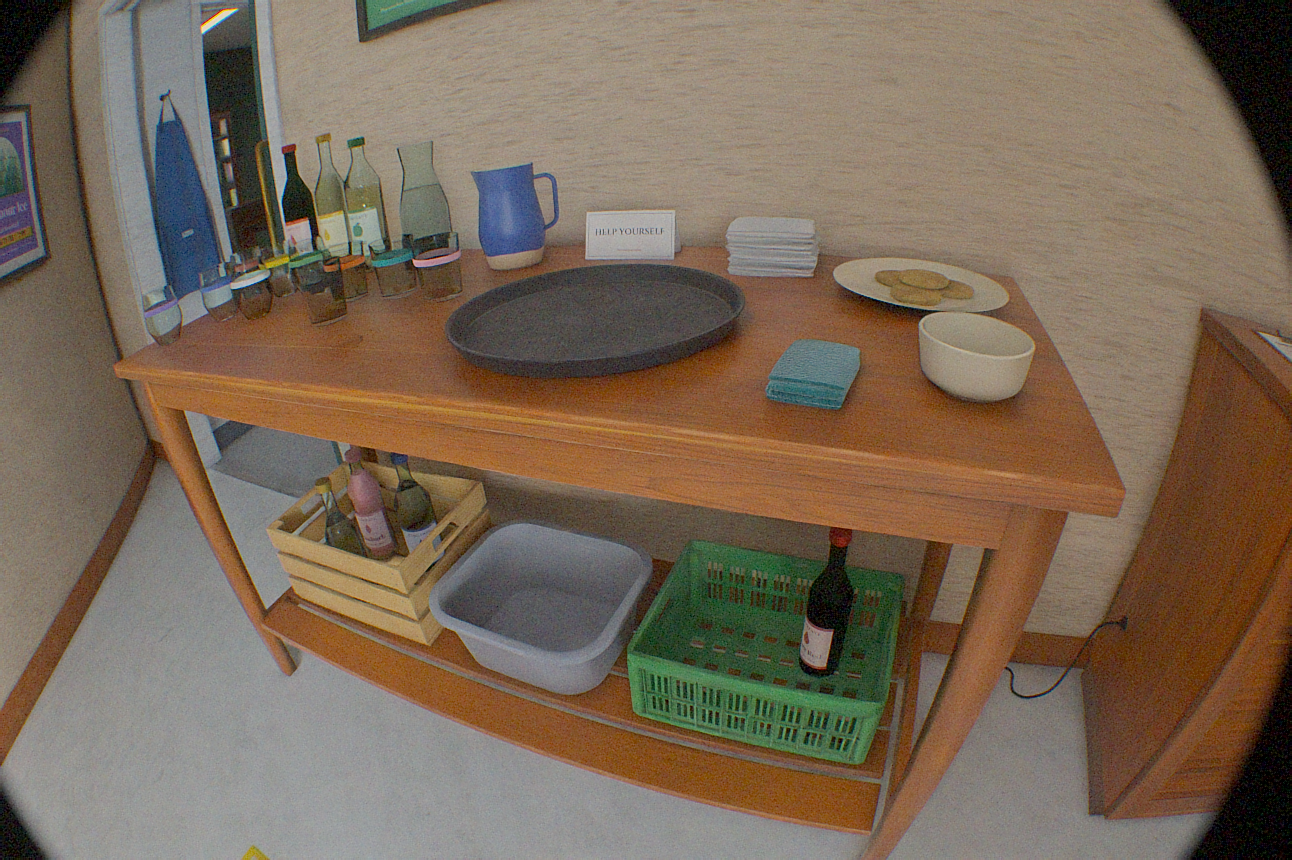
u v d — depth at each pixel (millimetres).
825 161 908
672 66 921
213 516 1139
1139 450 873
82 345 1813
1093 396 880
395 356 720
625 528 1460
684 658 1128
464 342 720
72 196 1738
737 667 1088
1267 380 481
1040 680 1132
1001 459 423
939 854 849
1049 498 400
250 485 2208
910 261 861
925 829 904
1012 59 686
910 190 873
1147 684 746
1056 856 756
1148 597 834
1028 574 471
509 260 1004
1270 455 477
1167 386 796
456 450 675
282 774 1109
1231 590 539
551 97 1026
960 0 673
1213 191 598
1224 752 552
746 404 534
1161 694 681
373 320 866
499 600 1279
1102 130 668
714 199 1016
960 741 601
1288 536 412
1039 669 1159
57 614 1384
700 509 1348
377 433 717
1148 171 656
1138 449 873
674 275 850
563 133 1055
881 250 943
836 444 466
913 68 769
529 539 1293
